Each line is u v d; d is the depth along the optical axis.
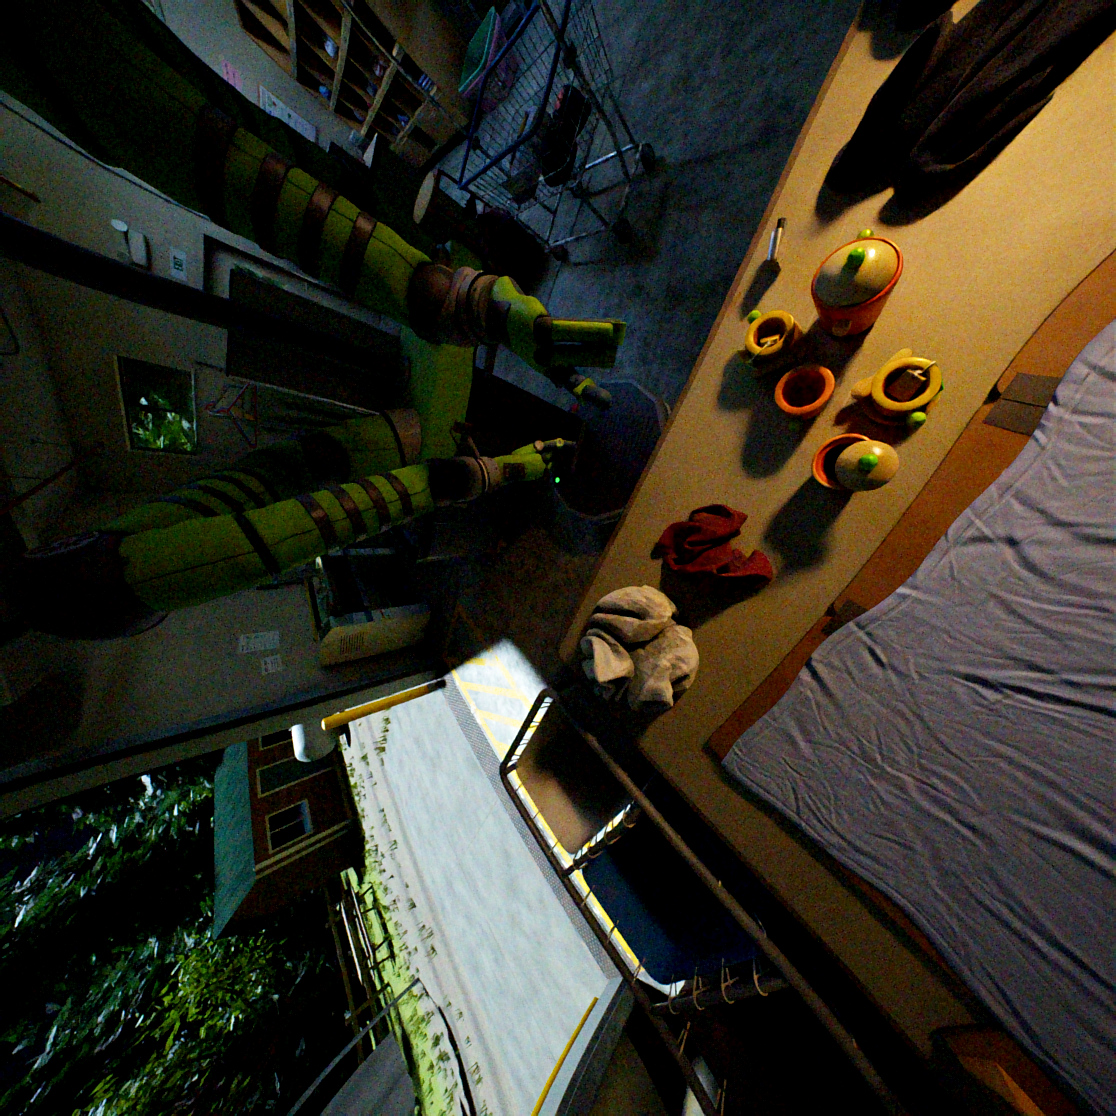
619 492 1.169
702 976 0.491
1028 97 0.185
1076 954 0.185
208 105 0.164
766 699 0.347
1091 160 0.176
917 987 0.240
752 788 0.355
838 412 0.294
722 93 0.978
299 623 2.832
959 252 0.214
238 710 1.898
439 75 1.960
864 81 0.243
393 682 2.712
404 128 2.557
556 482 1.410
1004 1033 0.207
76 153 2.085
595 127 0.986
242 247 2.907
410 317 0.300
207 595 0.261
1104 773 0.174
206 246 2.784
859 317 0.243
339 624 2.402
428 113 2.256
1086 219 0.176
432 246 0.496
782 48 0.836
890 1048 0.316
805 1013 0.511
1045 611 0.191
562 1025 1.886
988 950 0.208
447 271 0.289
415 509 0.413
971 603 0.223
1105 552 0.171
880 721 0.269
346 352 0.565
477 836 2.646
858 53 0.245
